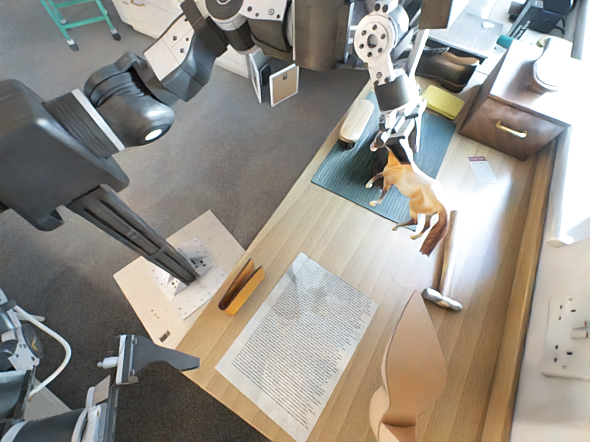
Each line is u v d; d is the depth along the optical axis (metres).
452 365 0.515
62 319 1.355
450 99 0.845
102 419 0.249
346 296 0.568
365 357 0.517
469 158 0.757
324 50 0.358
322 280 0.582
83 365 1.266
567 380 0.395
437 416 0.477
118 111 0.381
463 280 0.594
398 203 0.677
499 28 0.999
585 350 0.384
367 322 0.545
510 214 0.677
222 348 0.515
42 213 0.387
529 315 0.524
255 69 1.923
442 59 0.854
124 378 0.246
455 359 0.520
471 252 0.625
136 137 0.410
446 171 0.734
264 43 0.375
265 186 1.769
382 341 0.531
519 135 0.686
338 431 0.462
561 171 0.620
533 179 0.732
